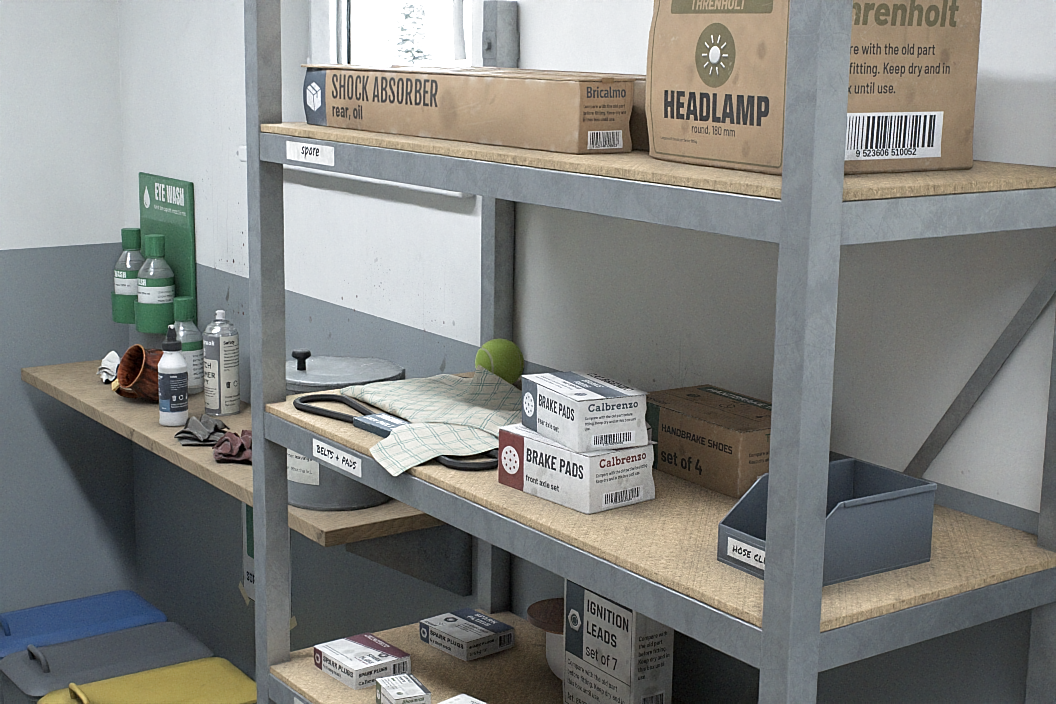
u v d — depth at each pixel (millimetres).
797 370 1280
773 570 1326
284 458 2119
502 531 1657
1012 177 1404
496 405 2060
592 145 1594
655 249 2033
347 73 1923
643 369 2077
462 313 2416
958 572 1471
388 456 1839
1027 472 1598
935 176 1402
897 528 1467
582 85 1575
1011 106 1570
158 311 3193
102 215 3450
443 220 2433
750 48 1398
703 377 1982
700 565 1480
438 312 2471
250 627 3157
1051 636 1546
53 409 3458
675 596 1437
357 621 2789
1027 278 1575
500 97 1676
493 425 1915
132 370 3063
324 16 2847
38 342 3415
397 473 1796
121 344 3523
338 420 2008
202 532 3305
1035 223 1419
